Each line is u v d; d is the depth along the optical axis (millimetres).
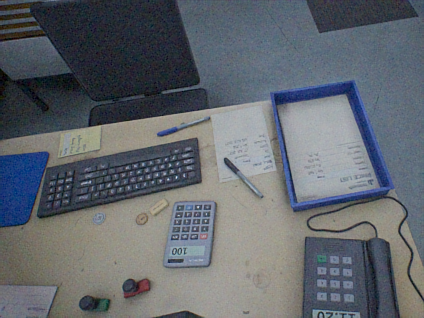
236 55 2142
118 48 1185
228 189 854
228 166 884
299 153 905
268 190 854
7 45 1509
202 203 820
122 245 776
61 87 1985
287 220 813
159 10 1112
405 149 1787
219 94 1971
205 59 2120
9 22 1422
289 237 791
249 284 735
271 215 819
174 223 788
